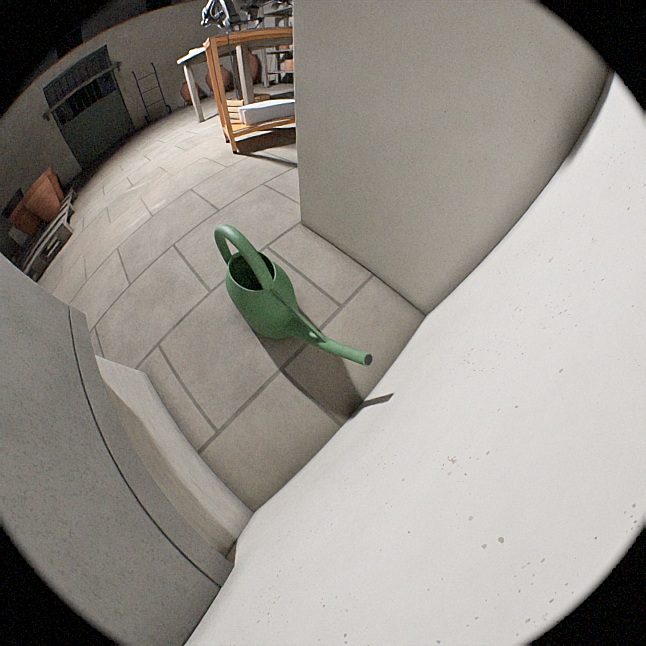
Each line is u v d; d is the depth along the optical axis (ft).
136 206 2.827
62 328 0.635
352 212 1.793
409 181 1.190
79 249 2.467
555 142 0.369
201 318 1.982
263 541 0.622
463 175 0.898
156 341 1.860
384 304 2.106
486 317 0.630
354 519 0.392
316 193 1.914
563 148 0.353
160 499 0.570
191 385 1.718
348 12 0.372
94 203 3.147
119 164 4.081
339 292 2.141
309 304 2.078
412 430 0.569
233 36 1.247
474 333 0.651
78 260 2.347
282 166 3.116
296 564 0.337
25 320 0.348
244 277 1.943
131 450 0.656
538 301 0.356
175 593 0.197
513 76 0.279
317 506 0.628
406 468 0.426
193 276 2.179
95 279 2.166
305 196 2.059
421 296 1.924
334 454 1.110
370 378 1.817
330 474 0.855
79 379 0.605
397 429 0.675
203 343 1.883
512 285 0.553
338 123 1.155
